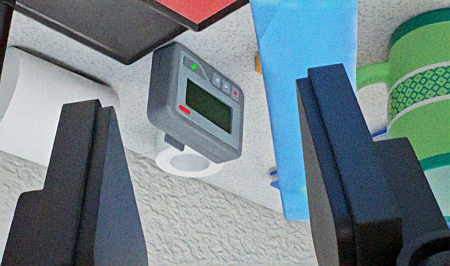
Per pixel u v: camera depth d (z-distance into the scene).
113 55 0.573
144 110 0.651
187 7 0.511
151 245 0.701
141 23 0.546
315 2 0.147
